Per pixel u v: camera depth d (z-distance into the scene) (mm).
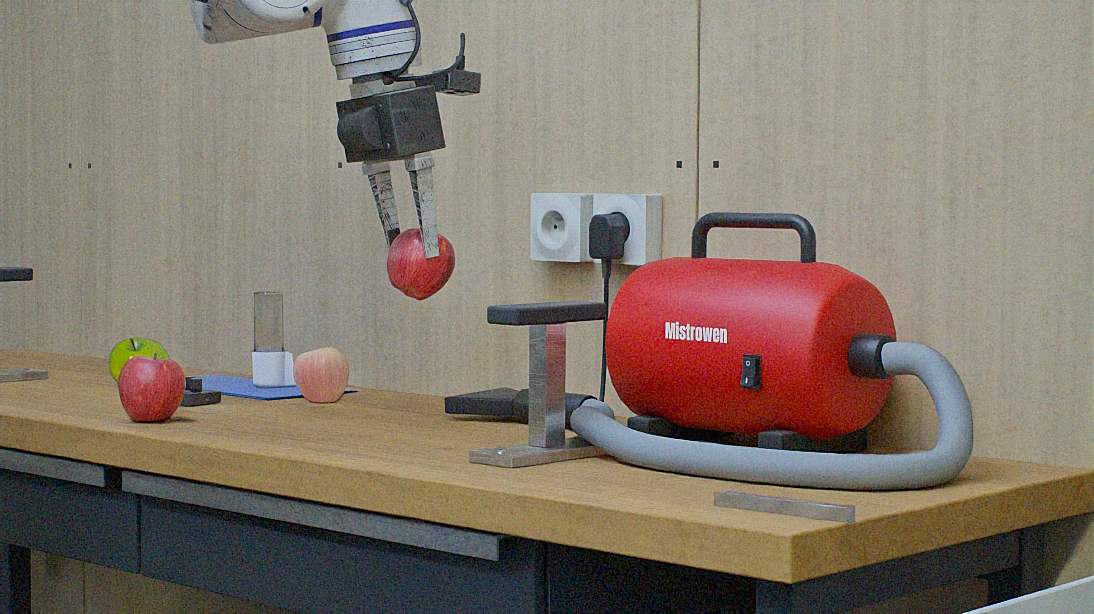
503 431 2184
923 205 2040
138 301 2983
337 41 2143
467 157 2491
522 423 2257
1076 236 1924
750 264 2013
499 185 2455
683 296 2015
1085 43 1909
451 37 2502
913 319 2054
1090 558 1928
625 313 2054
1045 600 1530
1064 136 1928
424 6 2533
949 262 2022
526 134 2420
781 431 1956
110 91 3010
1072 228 1926
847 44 2095
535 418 1965
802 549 1565
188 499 2130
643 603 1945
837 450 2004
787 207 2157
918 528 1687
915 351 1904
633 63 2299
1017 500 1805
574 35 2359
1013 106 1965
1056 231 1938
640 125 2295
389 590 1967
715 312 1977
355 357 2652
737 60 2196
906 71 2047
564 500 1719
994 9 1975
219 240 2842
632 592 1932
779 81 2158
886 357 1919
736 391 1961
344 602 2014
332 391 2439
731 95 2203
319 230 2692
